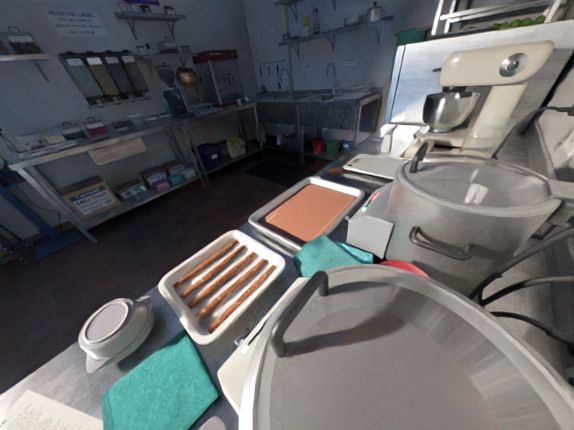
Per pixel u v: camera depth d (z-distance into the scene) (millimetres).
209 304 380
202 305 393
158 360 318
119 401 282
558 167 536
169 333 360
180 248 1857
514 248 285
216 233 1978
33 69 1790
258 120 3193
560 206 252
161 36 2372
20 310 1494
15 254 1798
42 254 1976
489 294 354
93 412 282
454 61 780
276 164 3218
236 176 3028
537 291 349
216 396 274
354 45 2330
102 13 1979
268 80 3372
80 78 1893
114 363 330
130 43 2197
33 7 1689
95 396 297
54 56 1851
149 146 2656
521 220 245
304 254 449
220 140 3404
